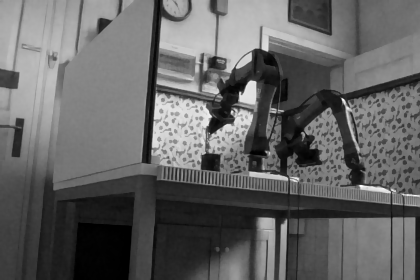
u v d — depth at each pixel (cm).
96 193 181.2
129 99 160.4
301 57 408.6
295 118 226.7
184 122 275.8
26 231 265.4
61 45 291.3
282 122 309.4
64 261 253.6
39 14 283.4
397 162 233.0
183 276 271.8
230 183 157.1
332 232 399.5
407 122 231.1
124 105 163.7
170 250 270.1
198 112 281.2
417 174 222.2
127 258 293.1
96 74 196.6
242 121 295.5
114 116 170.7
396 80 236.4
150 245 145.1
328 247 401.9
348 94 263.3
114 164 164.1
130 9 172.5
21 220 263.4
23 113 271.6
